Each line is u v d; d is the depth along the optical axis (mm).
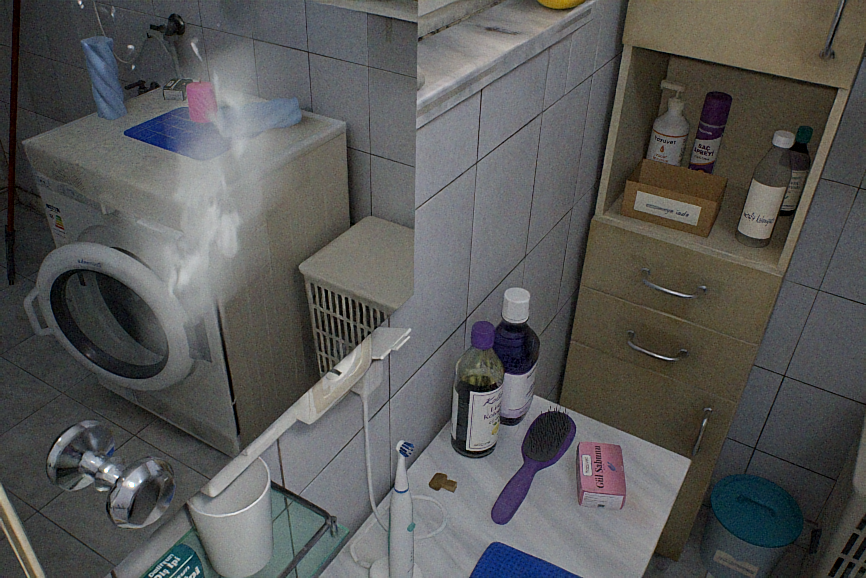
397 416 994
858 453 1486
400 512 814
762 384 1812
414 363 985
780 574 1891
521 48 880
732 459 1970
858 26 1063
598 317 1561
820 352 1692
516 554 934
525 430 1125
